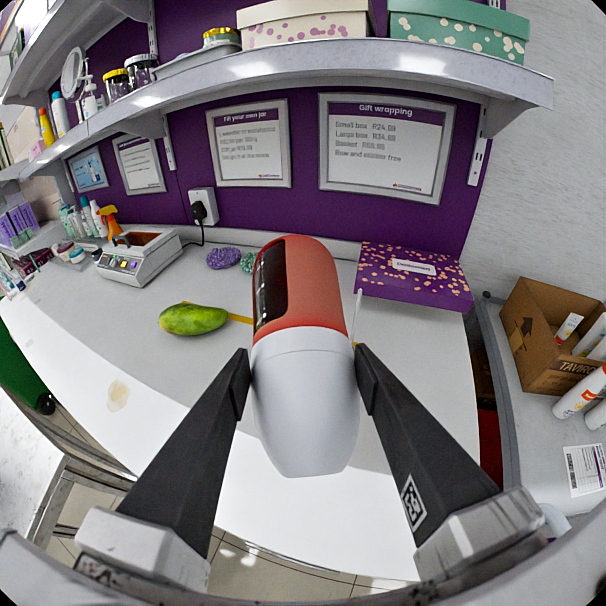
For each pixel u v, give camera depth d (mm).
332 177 539
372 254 517
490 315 535
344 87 395
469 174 416
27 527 115
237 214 698
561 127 264
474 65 153
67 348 429
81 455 903
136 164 668
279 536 211
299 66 216
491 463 510
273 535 212
